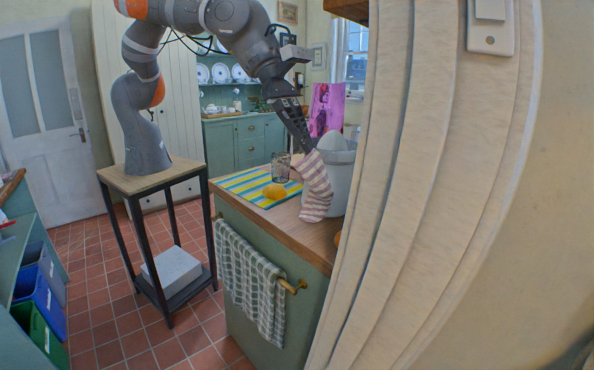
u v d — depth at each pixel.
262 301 0.615
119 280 1.527
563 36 0.083
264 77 0.478
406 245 0.194
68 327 1.135
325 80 3.403
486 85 0.119
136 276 1.380
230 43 0.470
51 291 1.183
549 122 0.131
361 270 0.259
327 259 0.450
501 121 0.116
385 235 0.211
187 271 1.295
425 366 0.303
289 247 0.541
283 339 0.654
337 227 0.551
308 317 0.542
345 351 0.292
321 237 0.518
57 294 1.221
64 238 1.971
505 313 0.192
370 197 0.230
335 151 0.502
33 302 0.834
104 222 2.243
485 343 0.213
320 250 0.477
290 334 0.636
